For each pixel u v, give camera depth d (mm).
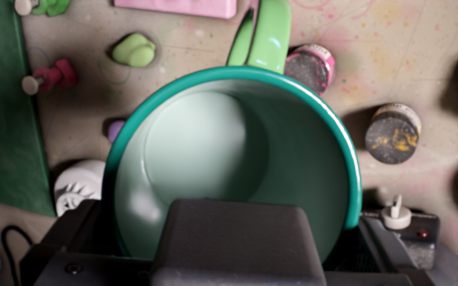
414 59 397
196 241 98
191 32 470
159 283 87
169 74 498
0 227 723
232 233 103
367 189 458
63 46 540
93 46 523
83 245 151
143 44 481
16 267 746
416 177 434
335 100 439
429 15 380
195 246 96
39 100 586
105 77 532
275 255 95
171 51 487
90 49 526
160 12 475
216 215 110
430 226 407
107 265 127
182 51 482
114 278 122
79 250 147
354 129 442
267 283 87
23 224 694
